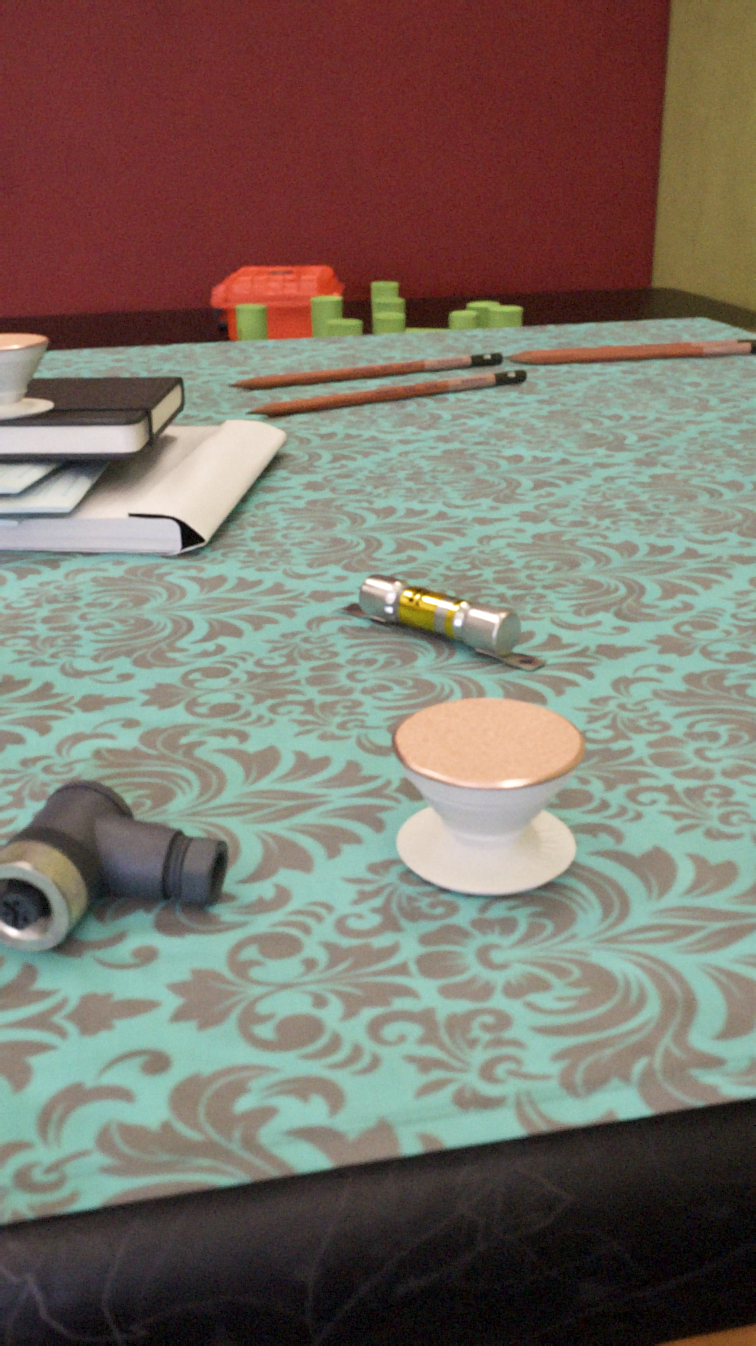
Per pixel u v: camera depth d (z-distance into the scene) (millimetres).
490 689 349
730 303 3008
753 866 265
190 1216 201
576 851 272
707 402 679
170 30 2962
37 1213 185
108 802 259
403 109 3131
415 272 3291
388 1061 213
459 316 2019
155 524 454
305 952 241
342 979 233
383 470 562
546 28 3124
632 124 3254
